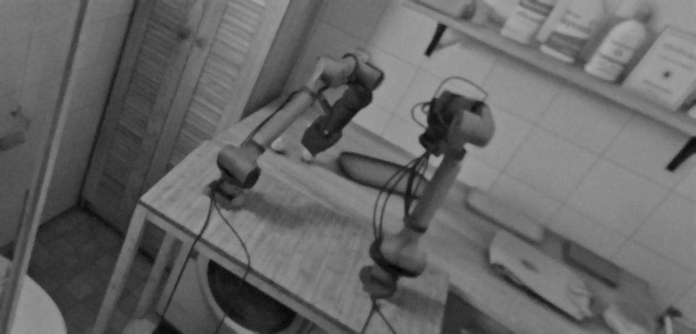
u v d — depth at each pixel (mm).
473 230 1952
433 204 1419
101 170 2731
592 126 1954
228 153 1630
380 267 1505
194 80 2324
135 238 1619
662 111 1669
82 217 2850
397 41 2227
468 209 2057
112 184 2725
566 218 2063
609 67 1765
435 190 1411
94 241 2739
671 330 1786
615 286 1895
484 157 2160
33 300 1799
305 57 2443
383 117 2327
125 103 2563
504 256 1794
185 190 1654
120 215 2736
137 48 2440
